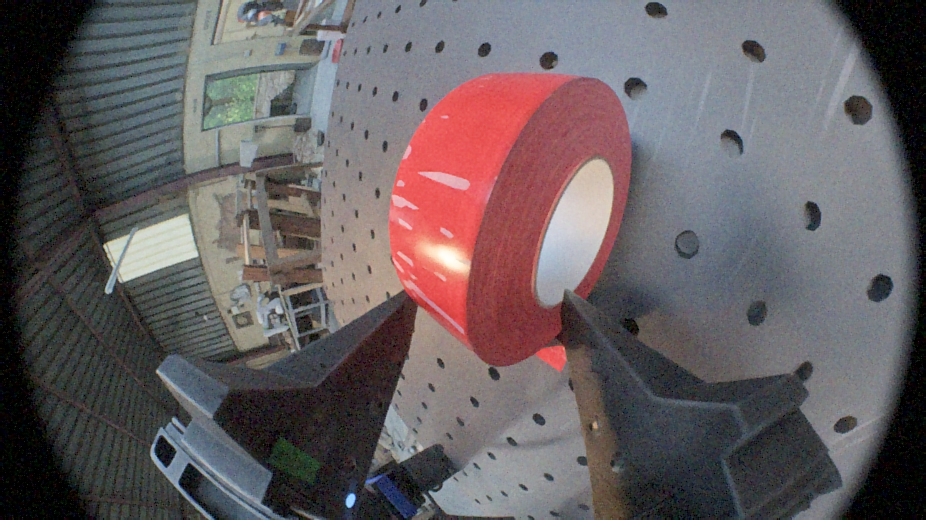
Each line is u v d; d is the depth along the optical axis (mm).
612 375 56
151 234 2411
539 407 179
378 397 68
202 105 2192
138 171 1703
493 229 53
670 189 94
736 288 75
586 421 66
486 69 148
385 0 207
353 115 303
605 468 50
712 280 85
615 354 56
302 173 4357
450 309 63
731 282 77
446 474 305
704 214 83
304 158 3430
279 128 3527
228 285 4297
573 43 102
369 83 260
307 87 3869
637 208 108
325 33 2132
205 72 1845
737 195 68
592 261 103
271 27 3516
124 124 1090
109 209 1298
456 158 54
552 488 183
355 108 296
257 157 3533
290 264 1108
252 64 2418
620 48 86
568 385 157
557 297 96
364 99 274
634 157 103
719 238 80
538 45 117
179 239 3026
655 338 111
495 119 50
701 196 83
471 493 308
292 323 4488
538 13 107
